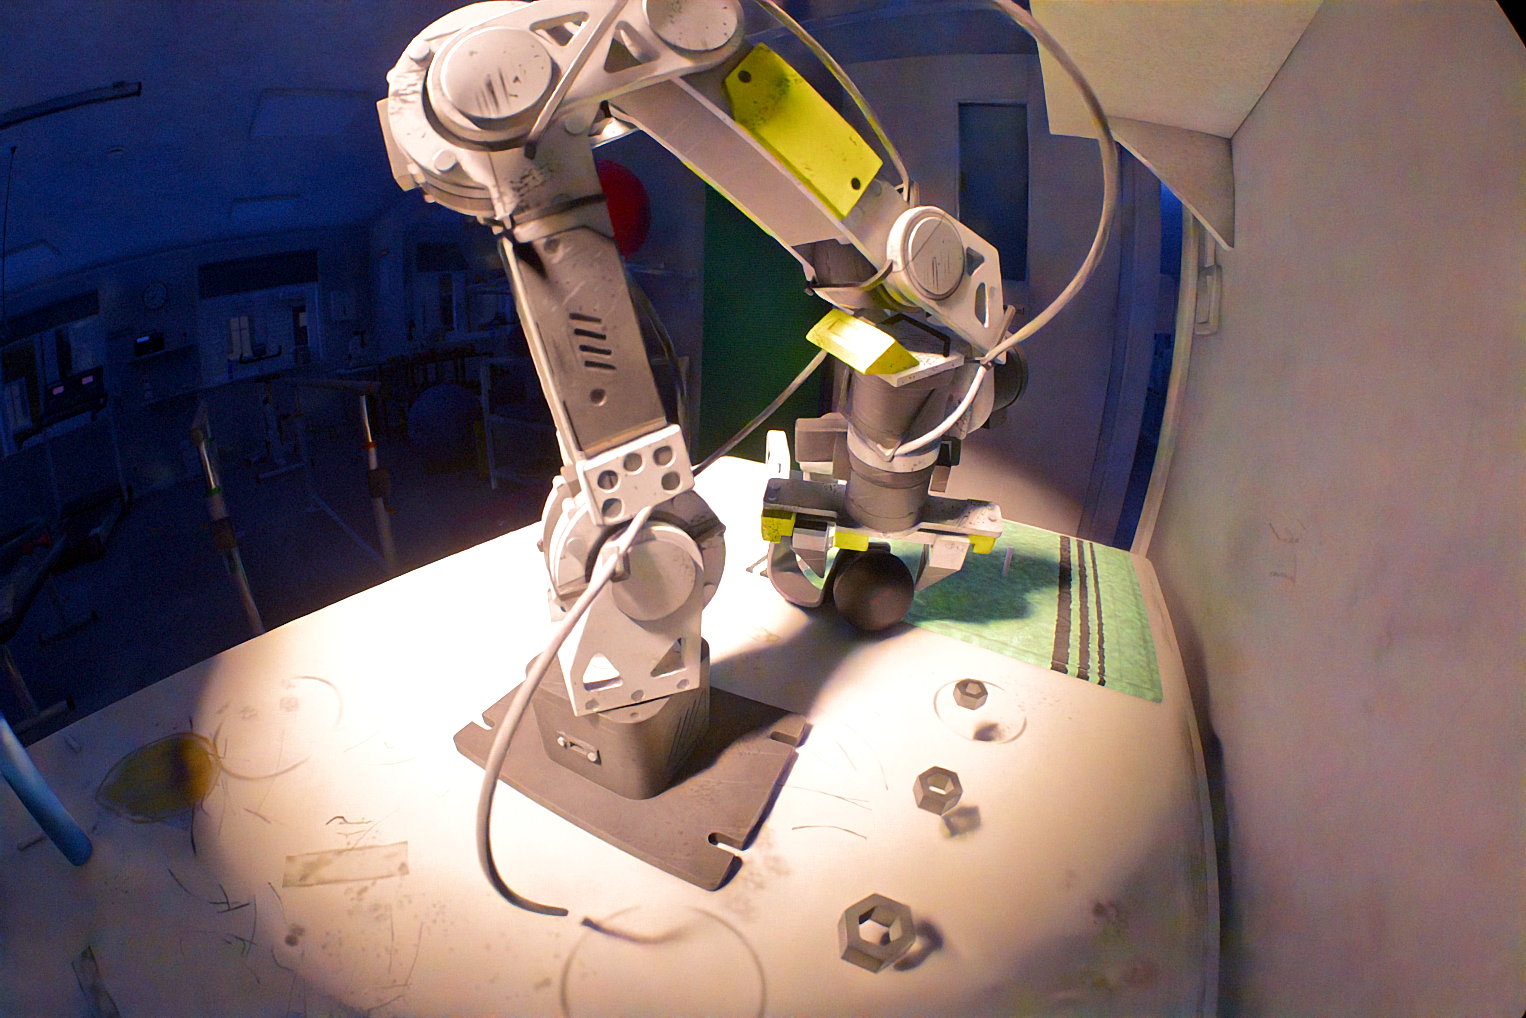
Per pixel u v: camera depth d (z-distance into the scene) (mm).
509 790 250
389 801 227
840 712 320
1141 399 1273
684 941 178
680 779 256
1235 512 310
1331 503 161
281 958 124
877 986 154
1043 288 1324
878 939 176
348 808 215
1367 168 78
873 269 215
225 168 1761
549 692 235
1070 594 449
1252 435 288
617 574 188
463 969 150
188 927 111
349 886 172
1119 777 241
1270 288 241
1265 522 249
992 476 1623
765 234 1908
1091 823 215
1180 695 299
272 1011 98
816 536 350
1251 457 287
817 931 182
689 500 213
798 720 300
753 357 2129
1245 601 261
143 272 2490
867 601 375
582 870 209
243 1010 91
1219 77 183
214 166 1662
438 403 3200
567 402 177
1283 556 214
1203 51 165
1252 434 288
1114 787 234
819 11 1404
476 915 177
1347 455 145
